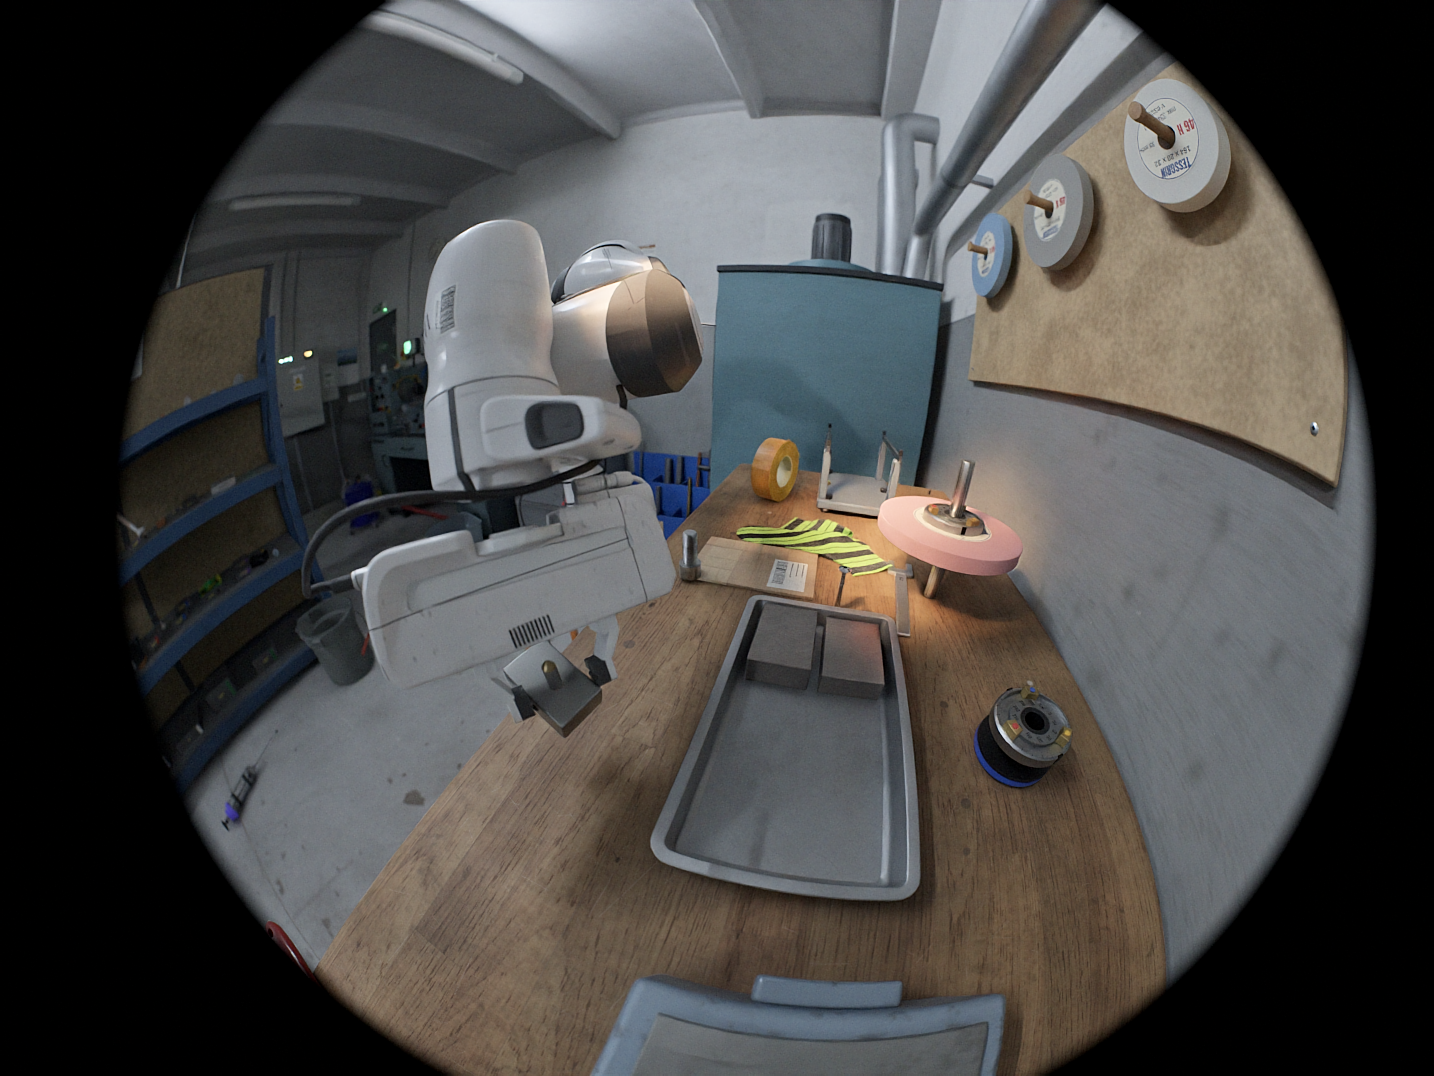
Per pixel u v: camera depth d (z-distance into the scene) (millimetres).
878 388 1100
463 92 646
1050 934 78
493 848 149
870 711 298
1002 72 166
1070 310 352
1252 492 99
